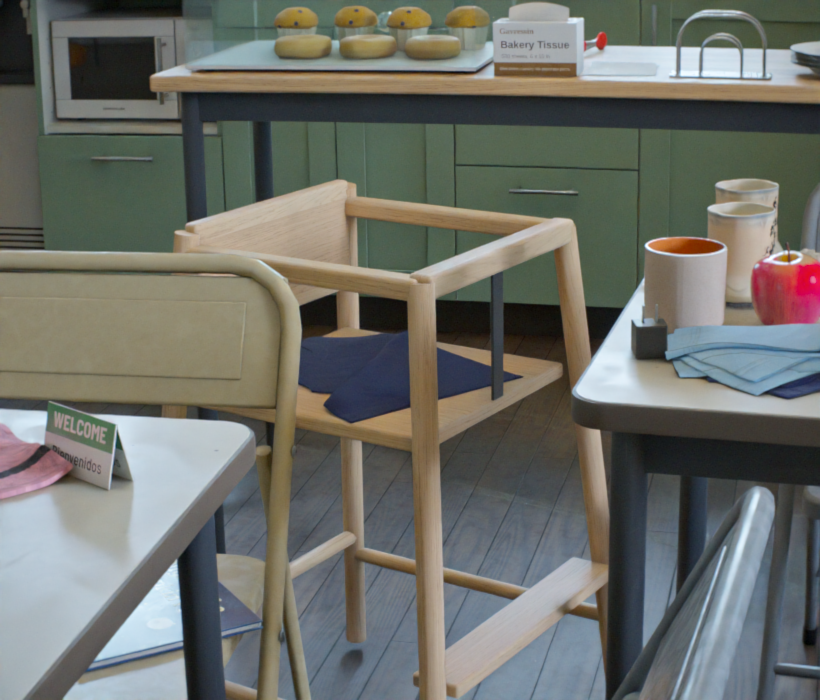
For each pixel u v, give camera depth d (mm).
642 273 4046
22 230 4609
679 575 2027
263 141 2947
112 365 1789
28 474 1269
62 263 1815
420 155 4103
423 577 1900
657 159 3959
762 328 1562
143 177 4284
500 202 4081
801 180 3899
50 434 1295
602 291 4083
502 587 2383
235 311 1778
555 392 3799
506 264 1987
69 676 995
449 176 4093
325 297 4343
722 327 1568
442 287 1874
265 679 1698
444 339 4224
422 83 2467
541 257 4095
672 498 3169
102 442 1253
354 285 1896
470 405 2020
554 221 2105
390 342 2216
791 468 1433
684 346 1543
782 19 3797
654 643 1221
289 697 2450
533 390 2121
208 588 1379
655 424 1413
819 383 1451
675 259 1584
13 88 4497
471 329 4273
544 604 2140
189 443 1345
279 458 1737
